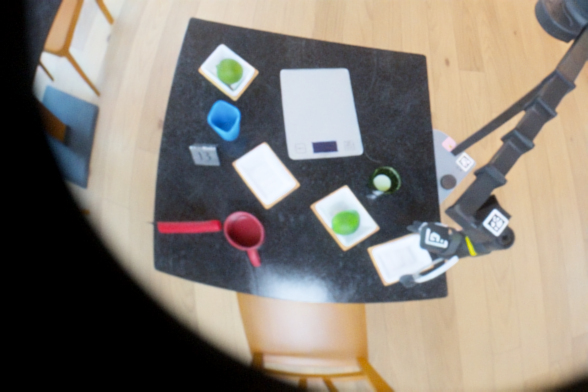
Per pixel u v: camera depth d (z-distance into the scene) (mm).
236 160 707
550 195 1725
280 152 765
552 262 1466
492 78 2085
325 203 694
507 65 2184
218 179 659
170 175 607
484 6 2420
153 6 1534
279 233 642
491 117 1920
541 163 1837
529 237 1534
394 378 872
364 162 830
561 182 1797
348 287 614
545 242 1536
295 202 705
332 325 714
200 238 550
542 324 1209
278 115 820
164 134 657
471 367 985
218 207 618
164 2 1578
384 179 800
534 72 2227
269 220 652
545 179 1781
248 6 1785
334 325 716
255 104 812
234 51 870
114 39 1324
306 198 721
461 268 1342
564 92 689
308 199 721
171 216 548
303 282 586
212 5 1697
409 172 854
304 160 777
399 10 2146
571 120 2094
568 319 1246
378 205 773
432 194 836
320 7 1958
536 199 1687
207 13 1659
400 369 915
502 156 562
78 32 1220
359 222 666
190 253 514
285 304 710
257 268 566
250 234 609
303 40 973
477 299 1251
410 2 2213
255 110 802
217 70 754
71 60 888
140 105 1228
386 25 2048
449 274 1307
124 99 1198
